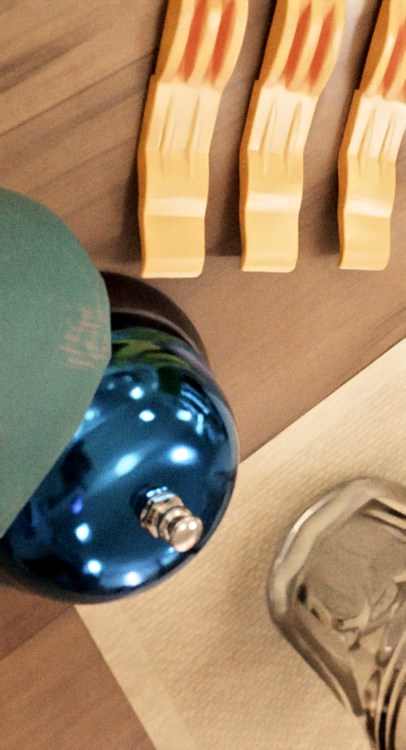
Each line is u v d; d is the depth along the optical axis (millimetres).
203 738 413
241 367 378
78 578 306
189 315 361
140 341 320
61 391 123
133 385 307
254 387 384
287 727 437
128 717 390
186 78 333
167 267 336
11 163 313
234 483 331
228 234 361
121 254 341
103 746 387
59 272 124
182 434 310
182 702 402
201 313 363
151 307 336
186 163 339
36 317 121
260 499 398
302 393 397
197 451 314
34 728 368
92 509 299
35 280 121
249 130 352
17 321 119
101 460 299
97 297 129
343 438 414
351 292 398
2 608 349
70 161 323
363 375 411
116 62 323
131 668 385
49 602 359
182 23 323
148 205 332
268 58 348
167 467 308
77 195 327
